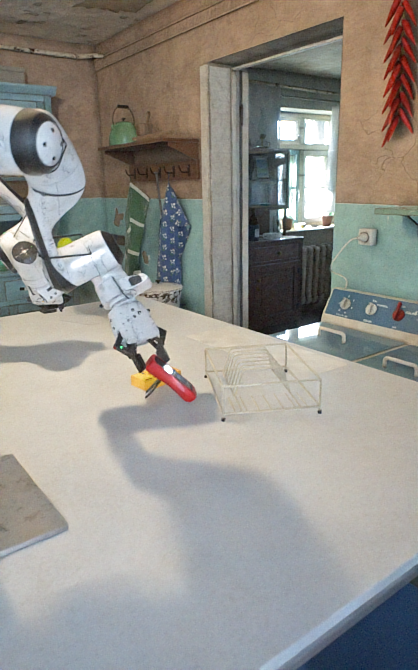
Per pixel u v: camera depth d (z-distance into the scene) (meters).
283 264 4.583
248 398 1.320
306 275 5.273
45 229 1.066
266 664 0.592
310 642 0.636
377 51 1.923
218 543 0.791
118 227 3.849
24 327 2.042
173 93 3.005
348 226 2.162
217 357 1.636
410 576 0.783
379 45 1.913
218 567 0.742
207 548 0.781
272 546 0.782
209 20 2.625
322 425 1.164
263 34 2.364
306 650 0.658
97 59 3.647
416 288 1.957
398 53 1.793
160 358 1.270
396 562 0.743
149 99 3.220
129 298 1.275
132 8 2.934
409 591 1.447
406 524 0.824
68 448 1.089
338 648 1.276
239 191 2.982
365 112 2.009
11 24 3.164
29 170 0.830
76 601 0.687
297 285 4.740
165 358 1.256
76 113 3.712
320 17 2.100
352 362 1.562
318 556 0.759
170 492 0.925
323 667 1.227
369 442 1.084
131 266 3.548
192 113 2.892
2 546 0.781
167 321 2.080
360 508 0.867
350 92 2.048
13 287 3.245
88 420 1.217
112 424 1.194
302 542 0.789
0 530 0.818
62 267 1.159
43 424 1.202
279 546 0.781
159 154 3.235
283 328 4.924
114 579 0.724
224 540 0.797
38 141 0.805
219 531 0.818
